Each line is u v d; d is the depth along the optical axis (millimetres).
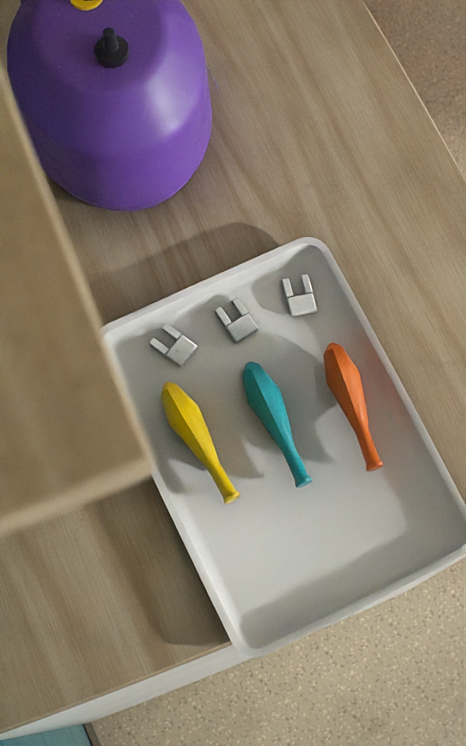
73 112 795
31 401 288
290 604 819
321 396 867
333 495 844
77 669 807
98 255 905
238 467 850
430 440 844
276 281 895
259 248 906
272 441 856
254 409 845
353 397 837
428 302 893
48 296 297
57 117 803
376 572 826
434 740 1601
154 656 810
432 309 891
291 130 939
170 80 800
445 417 865
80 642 813
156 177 853
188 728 1608
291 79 955
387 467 850
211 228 912
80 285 299
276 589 822
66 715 940
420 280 899
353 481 847
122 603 822
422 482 846
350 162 930
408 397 854
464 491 847
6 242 302
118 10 803
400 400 855
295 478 828
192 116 825
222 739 1604
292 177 926
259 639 809
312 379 871
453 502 832
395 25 1971
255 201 919
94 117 793
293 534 835
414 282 898
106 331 869
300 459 832
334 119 943
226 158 931
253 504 842
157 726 1609
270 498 843
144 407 864
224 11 977
